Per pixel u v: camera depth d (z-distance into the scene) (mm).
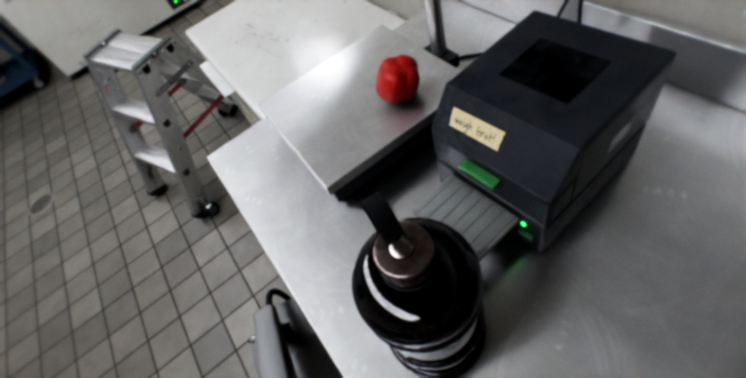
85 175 2503
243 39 1288
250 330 1589
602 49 507
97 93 3114
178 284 1815
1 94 3229
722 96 640
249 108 1192
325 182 659
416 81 682
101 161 2550
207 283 1778
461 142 541
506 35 571
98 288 1922
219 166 871
